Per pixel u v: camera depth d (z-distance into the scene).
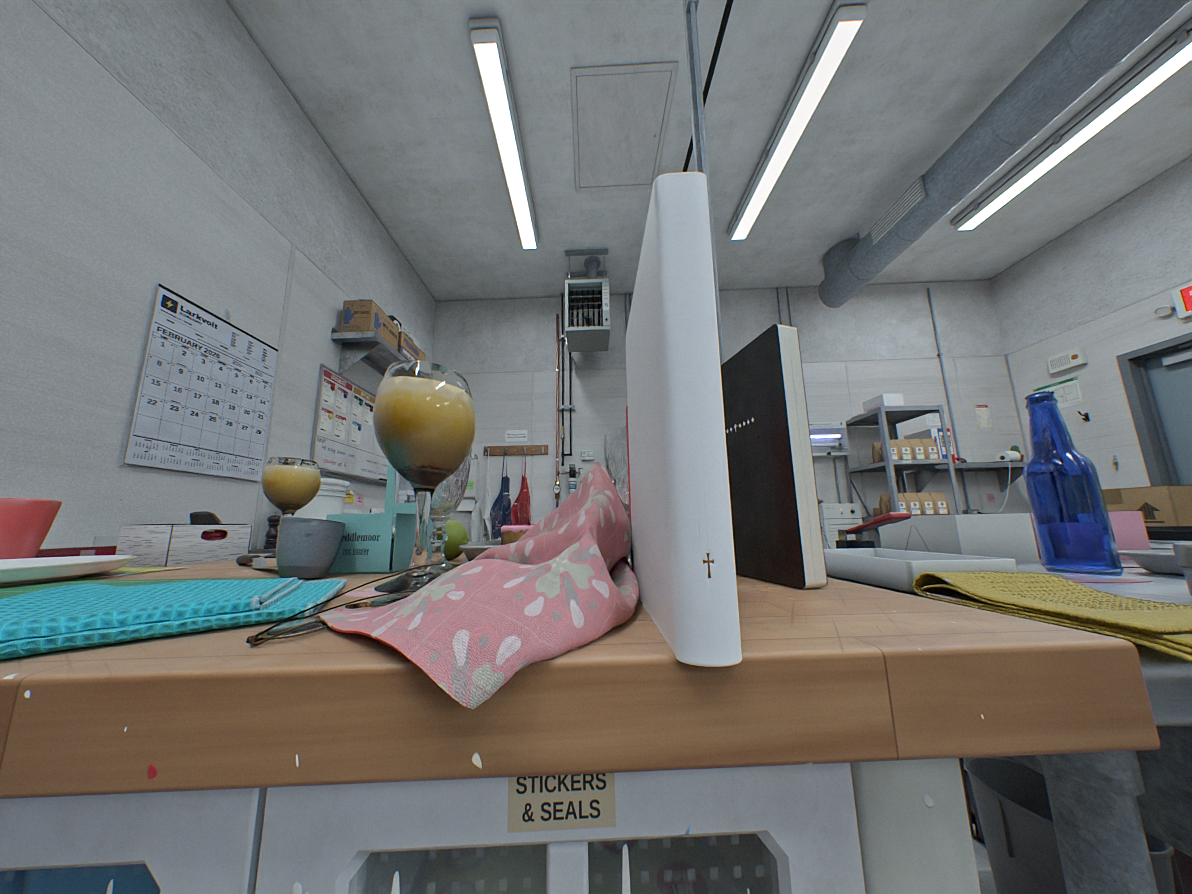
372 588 0.298
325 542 0.367
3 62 0.930
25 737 0.125
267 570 0.456
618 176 2.303
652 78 1.799
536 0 1.527
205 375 1.398
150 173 1.240
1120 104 1.868
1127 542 0.551
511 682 0.133
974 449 3.142
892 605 0.209
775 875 0.152
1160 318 2.379
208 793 0.145
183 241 1.339
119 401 1.149
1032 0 1.556
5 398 0.925
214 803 0.145
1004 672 0.139
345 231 2.241
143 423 1.200
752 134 2.073
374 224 2.549
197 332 1.372
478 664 0.121
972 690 0.137
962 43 1.693
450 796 0.148
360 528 0.411
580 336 2.865
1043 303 2.988
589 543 0.175
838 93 1.882
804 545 0.262
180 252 1.328
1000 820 0.587
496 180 2.319
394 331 2.388
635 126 2.015
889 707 0.135
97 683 0.128
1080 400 2.772
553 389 3.366
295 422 1.837
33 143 0.978
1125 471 2.545
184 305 1.329
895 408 2.743
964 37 1.672
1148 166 2.309
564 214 2.582
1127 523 0.555
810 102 1.833
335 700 0.130
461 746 0.129
